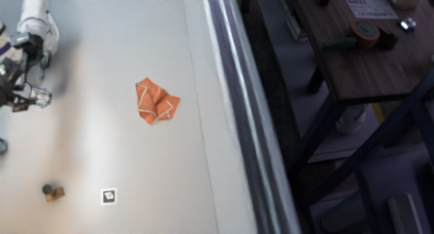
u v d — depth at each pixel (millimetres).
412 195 907
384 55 970
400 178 938
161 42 1185
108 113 1019
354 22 965
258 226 166
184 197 889
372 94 884
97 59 1135
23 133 966
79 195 873
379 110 1931
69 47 1166
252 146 195
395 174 945
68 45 1171
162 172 924
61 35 1200
